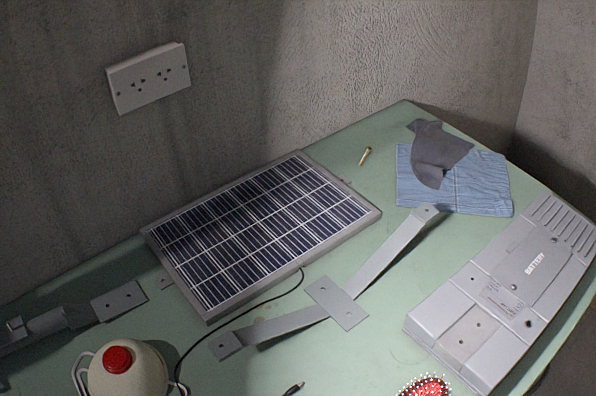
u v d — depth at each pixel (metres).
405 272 0.733
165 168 0.794
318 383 0.601
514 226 0.728
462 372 0.568
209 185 0.881
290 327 0.630
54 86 0.586
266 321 0.627
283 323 0.633
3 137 0.567
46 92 0.582
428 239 0.781
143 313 0.693
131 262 0.770
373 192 0.873
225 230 0.796
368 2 0.873
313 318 0.661
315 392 0.591
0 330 0.580
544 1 1.305
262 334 0.602
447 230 0.793
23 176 0.622
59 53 0.564
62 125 0.627
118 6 0.583
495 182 0.874
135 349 0.589
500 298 0.627
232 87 0.791
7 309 0.688
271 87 0.846
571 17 1.237
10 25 0.487
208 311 0.677
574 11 1.210
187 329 0.672
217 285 0.712
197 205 0.844
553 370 1.281
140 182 0.776
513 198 0.842
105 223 0.772
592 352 1.289
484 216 0.812
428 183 0.871
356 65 0.953
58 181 0.669
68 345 0.645
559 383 1.235
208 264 0.743
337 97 0.970
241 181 0.887
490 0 1.138
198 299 0.693
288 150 0.965
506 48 1.334
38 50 0.539
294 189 0.864
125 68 0.610
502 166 0.909
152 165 0.774
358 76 0.975
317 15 0.816
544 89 1.503
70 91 0.607
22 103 0.564
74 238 0.743
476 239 0.774
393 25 0.955
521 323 0.591
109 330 0.669
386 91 1.063
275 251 0.758
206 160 0.844
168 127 0.754
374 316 0.676
